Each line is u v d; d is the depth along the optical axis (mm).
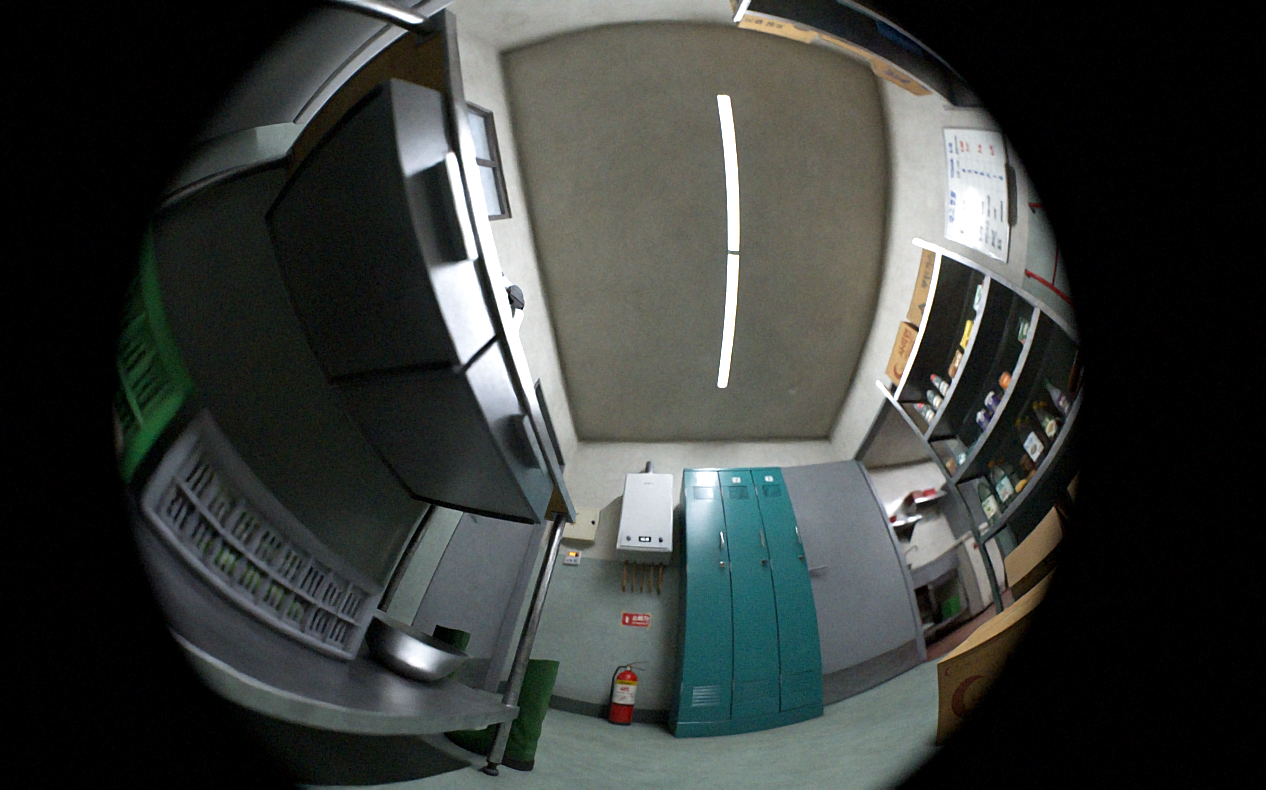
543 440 647
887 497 2296
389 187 228
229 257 193
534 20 610
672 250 1829
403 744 202
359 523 631
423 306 334
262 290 319
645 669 1281
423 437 527
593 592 1787
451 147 275
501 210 1497
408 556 742
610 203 1689
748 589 1252
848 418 2134
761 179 1355
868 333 1745
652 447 2905
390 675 263
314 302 352
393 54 137
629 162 1481
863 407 1886
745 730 609
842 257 1498
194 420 79
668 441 2940
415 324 355
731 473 1946
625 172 1532
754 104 1004
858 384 1961
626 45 872
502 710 343
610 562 1972
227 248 179
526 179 1634
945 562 979
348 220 254
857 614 1007
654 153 1412
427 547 916
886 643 723
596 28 772
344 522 577
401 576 687
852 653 817
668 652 1352
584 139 1409
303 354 476
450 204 296
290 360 436
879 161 885
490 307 444
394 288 321
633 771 347
